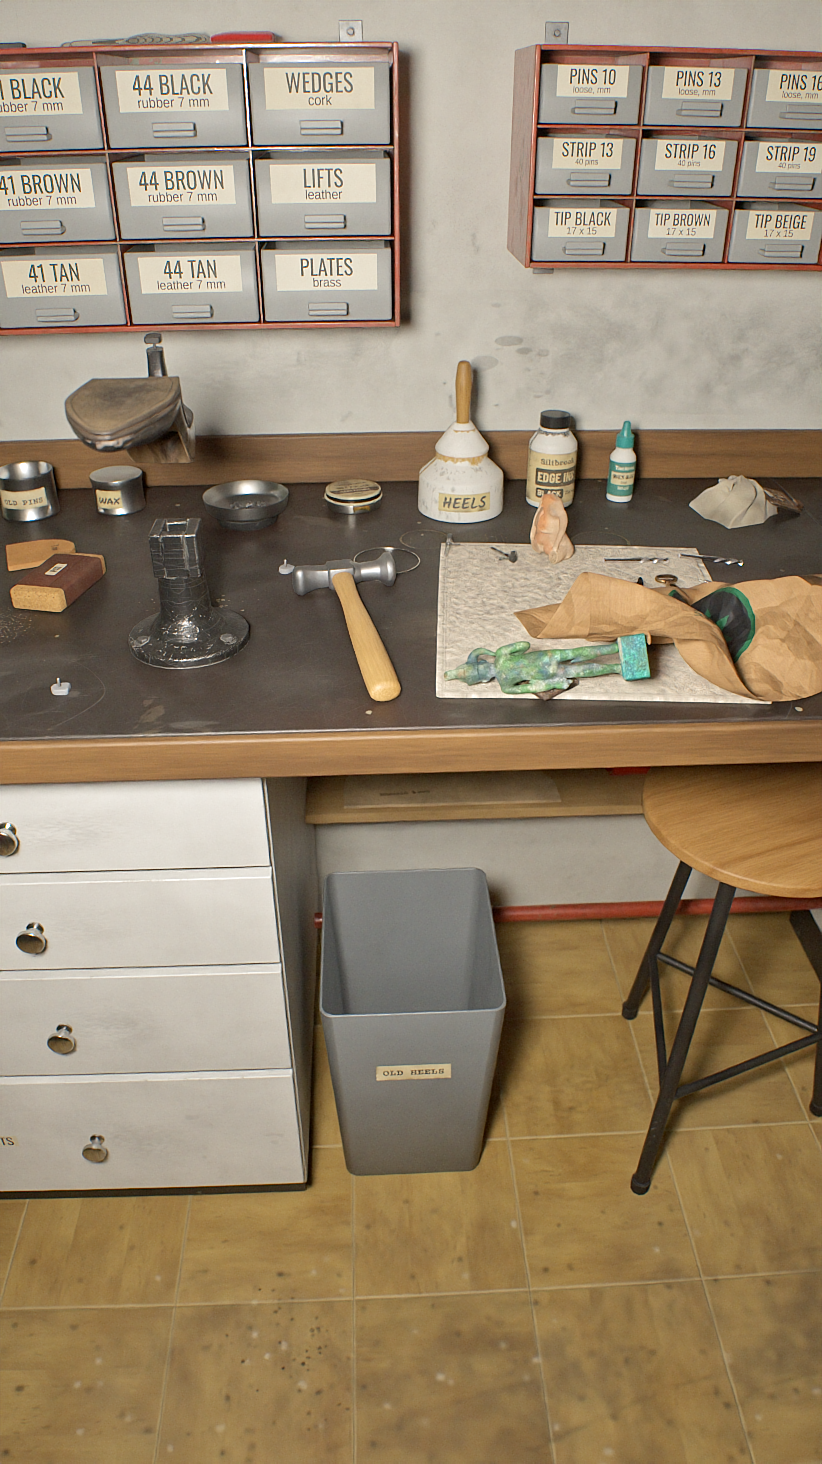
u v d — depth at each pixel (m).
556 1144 1.539
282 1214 1.441
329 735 0.895
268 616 1.092
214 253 1.119
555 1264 1.377
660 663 0.995
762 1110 1.587
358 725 0.907
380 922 1.549
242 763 0.903
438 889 1.522
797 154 1.115
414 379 1.397
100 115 1.045
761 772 1.334
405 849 1.858
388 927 1.555
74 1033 1.162
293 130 1.056
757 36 1.186
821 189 1.136
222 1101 1.242
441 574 1.173
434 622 1.079
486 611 1.092
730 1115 1.580
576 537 1.281
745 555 1.235
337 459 1.434
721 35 1.185
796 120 1.096
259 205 1.095
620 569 1.186
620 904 1.740
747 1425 1.198
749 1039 1.708
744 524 1.317
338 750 0.900
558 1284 1.353
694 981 1.304
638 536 1.285
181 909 1.065
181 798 0.986
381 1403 1.225
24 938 1.043
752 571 1.194
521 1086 1.630
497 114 1.223
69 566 1.141
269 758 0.901
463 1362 1.267
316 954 1.880
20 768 0.894
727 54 1.057
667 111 1.087
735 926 1.940
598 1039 1.711
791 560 1.223
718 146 1.108
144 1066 1.199
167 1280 1.357
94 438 0.720
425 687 0.964
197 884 1.047
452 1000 1.639
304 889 1.502
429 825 1.830
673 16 1.172
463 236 1.299
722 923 1.258
